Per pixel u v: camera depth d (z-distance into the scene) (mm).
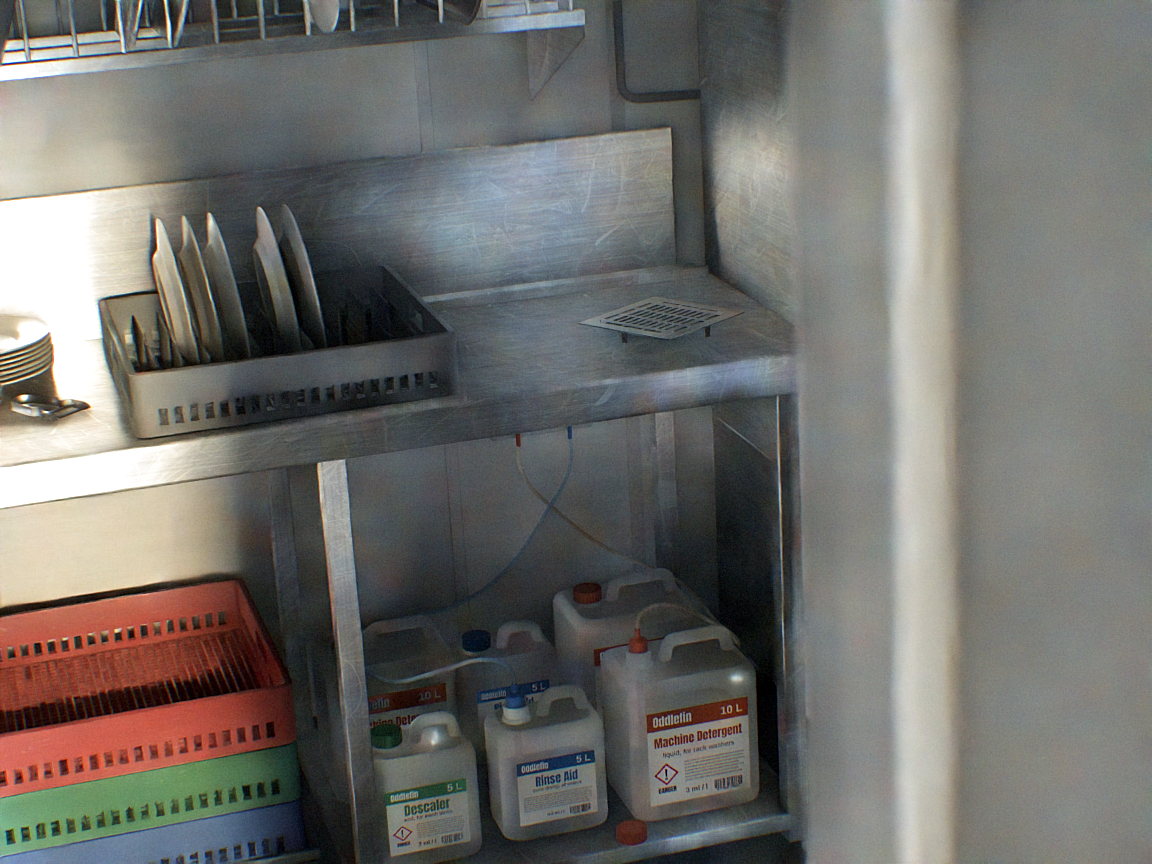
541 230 3983
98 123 3722
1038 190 325
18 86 3667
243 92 3780
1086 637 331
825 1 391
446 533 4126
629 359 3493
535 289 3888
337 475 3274
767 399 3878
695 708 3633
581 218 3999
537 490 4156
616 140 3977
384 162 3861
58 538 3908
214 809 3435
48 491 3110
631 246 4044
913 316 354
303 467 4006
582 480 4178
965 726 377
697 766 3666
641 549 4255
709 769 3675
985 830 376
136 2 3388
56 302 3762
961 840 386
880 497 371
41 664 3784
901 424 360
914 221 349
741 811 3701
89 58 3345
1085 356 319
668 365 3449
